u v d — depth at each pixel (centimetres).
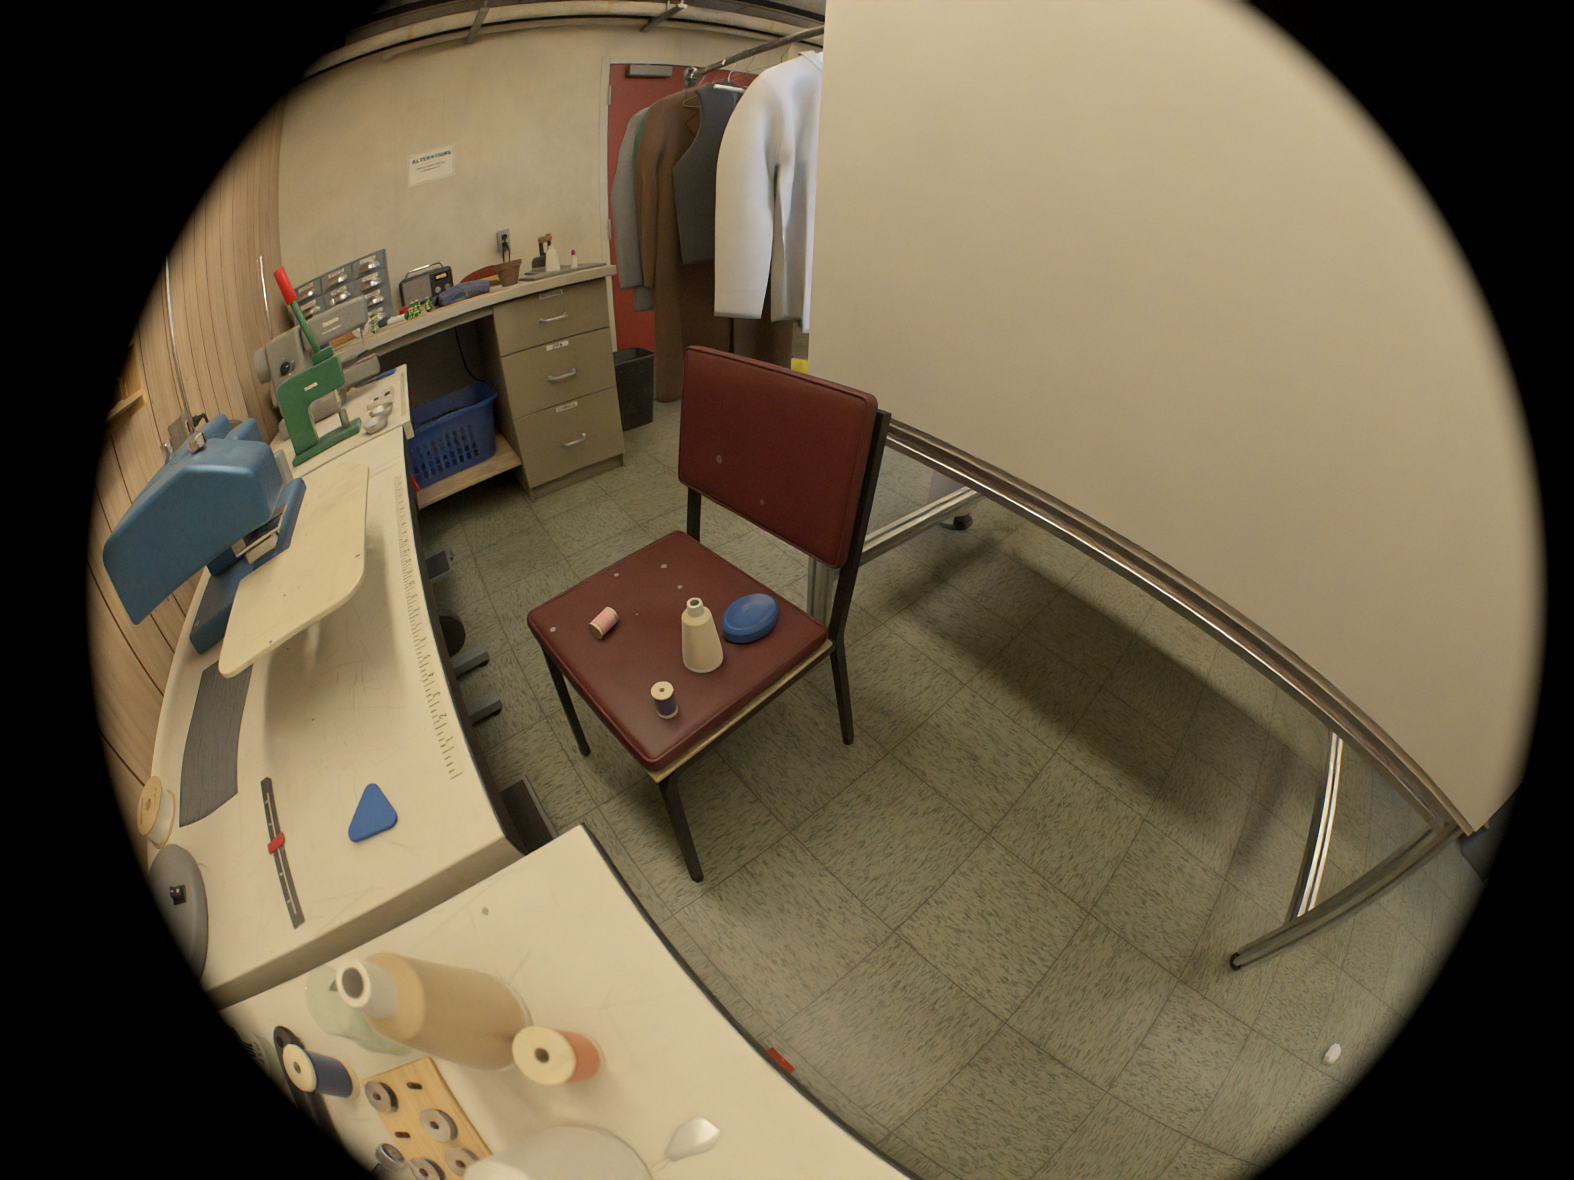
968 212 58.2
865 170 65.7
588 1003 18.7
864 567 169.6
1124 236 44.4
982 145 50.2
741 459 82.8
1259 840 90.5
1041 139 43.9
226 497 22.1
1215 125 26.1
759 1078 16.8
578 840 26.0
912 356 79.1
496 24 79.4
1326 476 37.2
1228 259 35.8
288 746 25.5
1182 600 62.2
